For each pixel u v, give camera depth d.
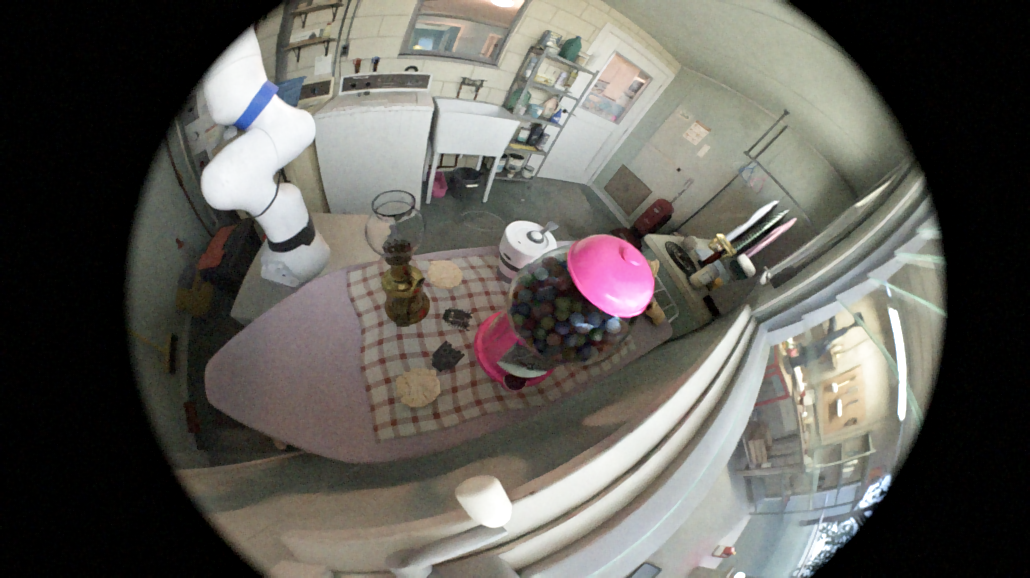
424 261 0.407
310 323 0.260
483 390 0.331
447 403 0.299
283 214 0.230
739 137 1.164
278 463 0.271
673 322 0.817
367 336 0.297
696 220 1.883
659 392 0.310
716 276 0.679
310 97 0.538
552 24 0.741
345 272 0.329
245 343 0.175
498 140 1.313
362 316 0.308
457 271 0.413
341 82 0.606
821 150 0.504
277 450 0.441
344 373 0.254
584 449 0.219
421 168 1.195
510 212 1.953
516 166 2.054
